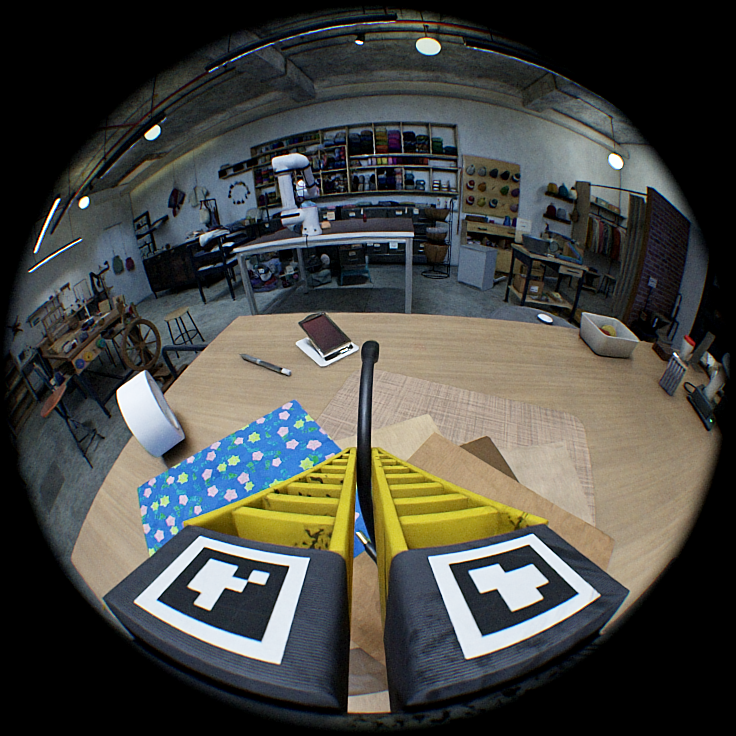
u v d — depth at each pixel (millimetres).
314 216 1522
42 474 745
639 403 259
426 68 1528
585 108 1021
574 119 1537
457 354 401
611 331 376
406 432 281
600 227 2435
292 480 59
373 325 491
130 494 201
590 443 231
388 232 1489
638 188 1516
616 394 287
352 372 379
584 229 2638
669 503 111
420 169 3047
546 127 1927
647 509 128
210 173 3218
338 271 3910
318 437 280
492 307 2613
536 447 242
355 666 92
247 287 1899
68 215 1654
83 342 1164
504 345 416
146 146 1928
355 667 91
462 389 332
